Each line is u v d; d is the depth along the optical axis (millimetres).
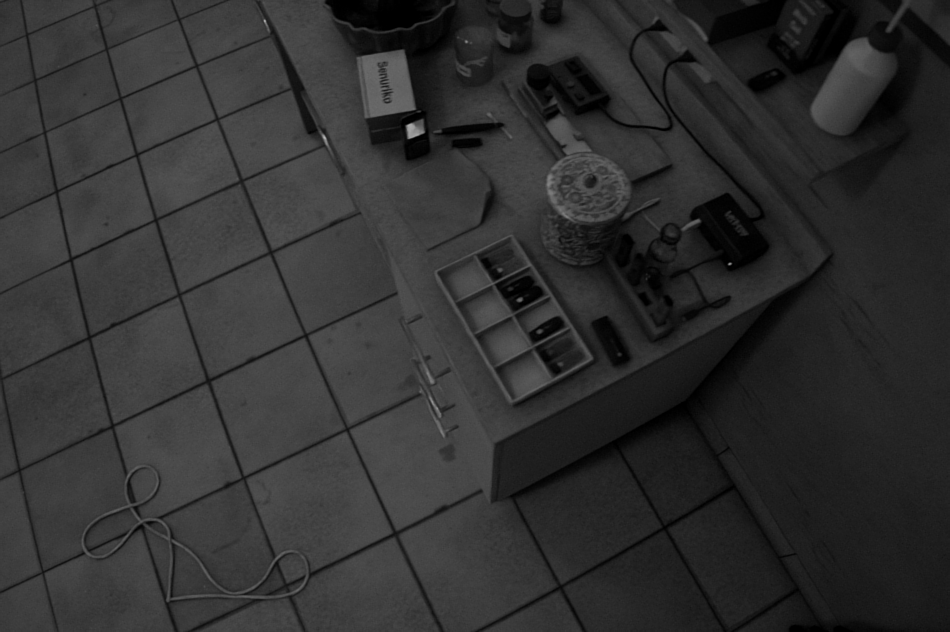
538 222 1074
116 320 1879
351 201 2031
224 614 1543
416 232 1068
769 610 1524
